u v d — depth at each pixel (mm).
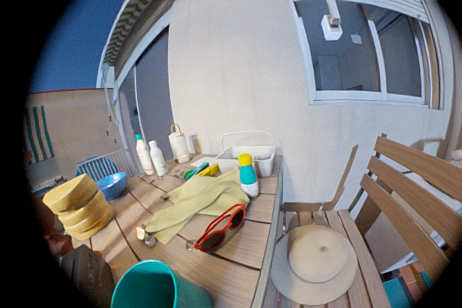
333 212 370
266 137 531
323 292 103
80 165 557
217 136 611
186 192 257
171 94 635
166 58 647
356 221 505
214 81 522
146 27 535
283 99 458
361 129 382
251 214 195
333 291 96
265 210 201
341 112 396
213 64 495
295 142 497
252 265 97
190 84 568
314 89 495
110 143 1172
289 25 339
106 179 213
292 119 472
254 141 554
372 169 266
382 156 368
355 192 463
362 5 212
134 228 123
